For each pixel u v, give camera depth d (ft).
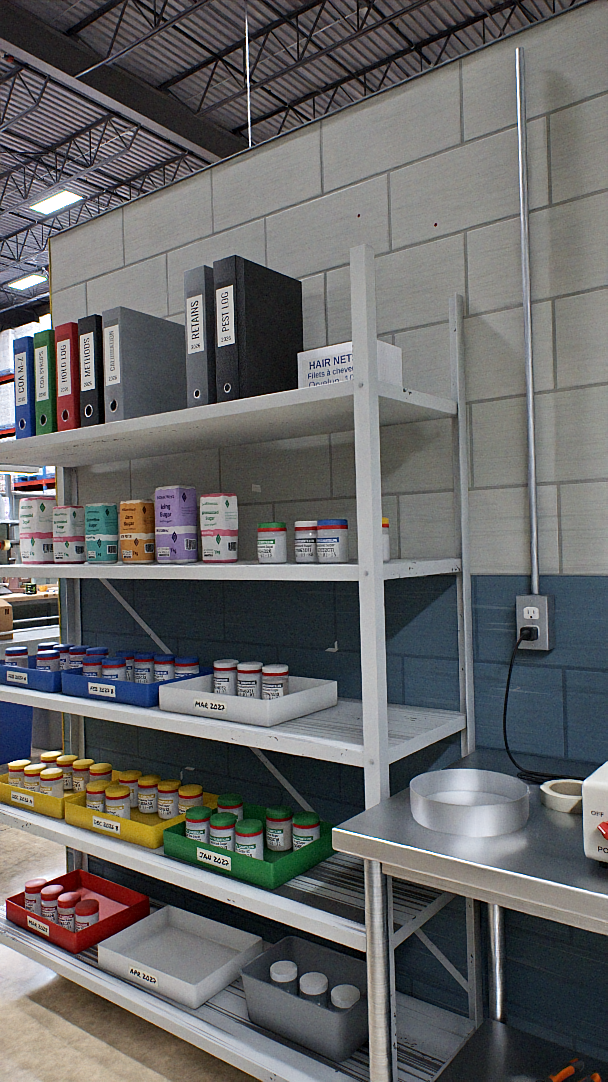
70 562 7.750
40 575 6.972
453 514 5.992
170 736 7.974
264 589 7.169
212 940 7.203
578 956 5.465
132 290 8.210
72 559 7.744
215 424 5.964
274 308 6.248
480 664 5.877
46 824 7.079
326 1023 5.491
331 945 6.774
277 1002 5.764
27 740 15.636
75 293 8.801
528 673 5.650
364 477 4.839
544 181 5.515
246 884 5.718
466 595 5.842
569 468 5.443
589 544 5.368
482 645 5.865
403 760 6.301
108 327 6.728
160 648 8.043
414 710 6.031
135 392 6.746
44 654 7.543
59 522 7.804
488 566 5.824
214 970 6.701
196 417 5.741
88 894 8.236
